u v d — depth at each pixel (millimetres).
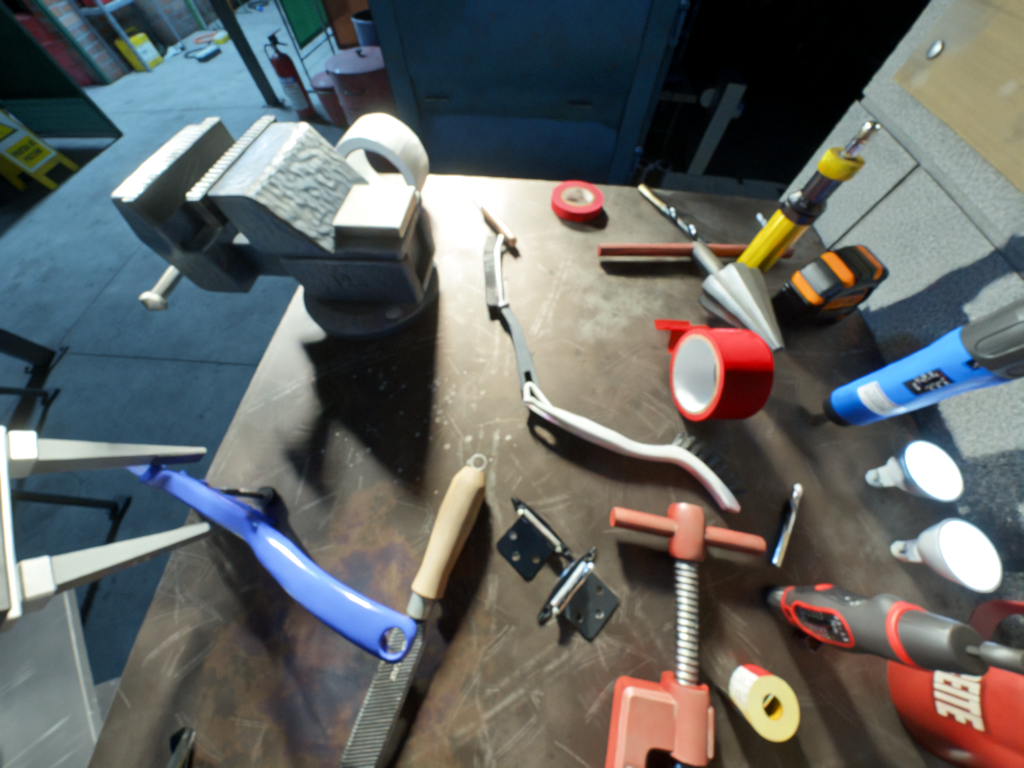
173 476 230
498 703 202
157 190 217
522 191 453
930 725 177
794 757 189
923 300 301
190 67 2843
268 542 200
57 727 290
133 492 1060
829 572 239
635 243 406
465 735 194
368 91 1558
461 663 211
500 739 193
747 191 1942
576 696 204
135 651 206
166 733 187
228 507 223
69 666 315
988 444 246
